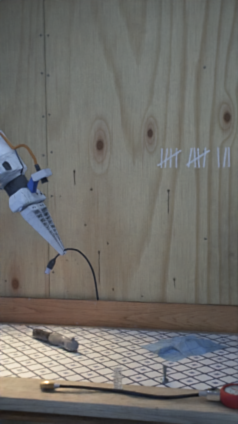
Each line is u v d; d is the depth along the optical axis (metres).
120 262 2.310
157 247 2.275
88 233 2.327
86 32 2.268
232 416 1.496
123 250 2.304
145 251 2.286
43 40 2.304
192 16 2.183
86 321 2.327
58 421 1.696
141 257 2.291
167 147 2.238
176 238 2.258
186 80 2.205
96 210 2.313
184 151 2.226
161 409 1.533
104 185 2.299
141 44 2.229
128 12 2.229
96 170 2.301
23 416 1.717
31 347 2.057
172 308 2.253
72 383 1.712
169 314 2.257
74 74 2.290
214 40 2.174
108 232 2.310
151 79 2.231
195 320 2.239
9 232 2.394
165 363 1.876
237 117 2.178
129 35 2.235
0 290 2.422
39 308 2.363
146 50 2.226
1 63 2.346
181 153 2.229
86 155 2.305
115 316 2.302
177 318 2.252
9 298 2.386
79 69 2.284
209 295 2.249
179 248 2.258
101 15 2.251
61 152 2.324
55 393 1.638
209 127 2.201
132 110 2.254
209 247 2.235
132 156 2.268
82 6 2.263
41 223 1.389
